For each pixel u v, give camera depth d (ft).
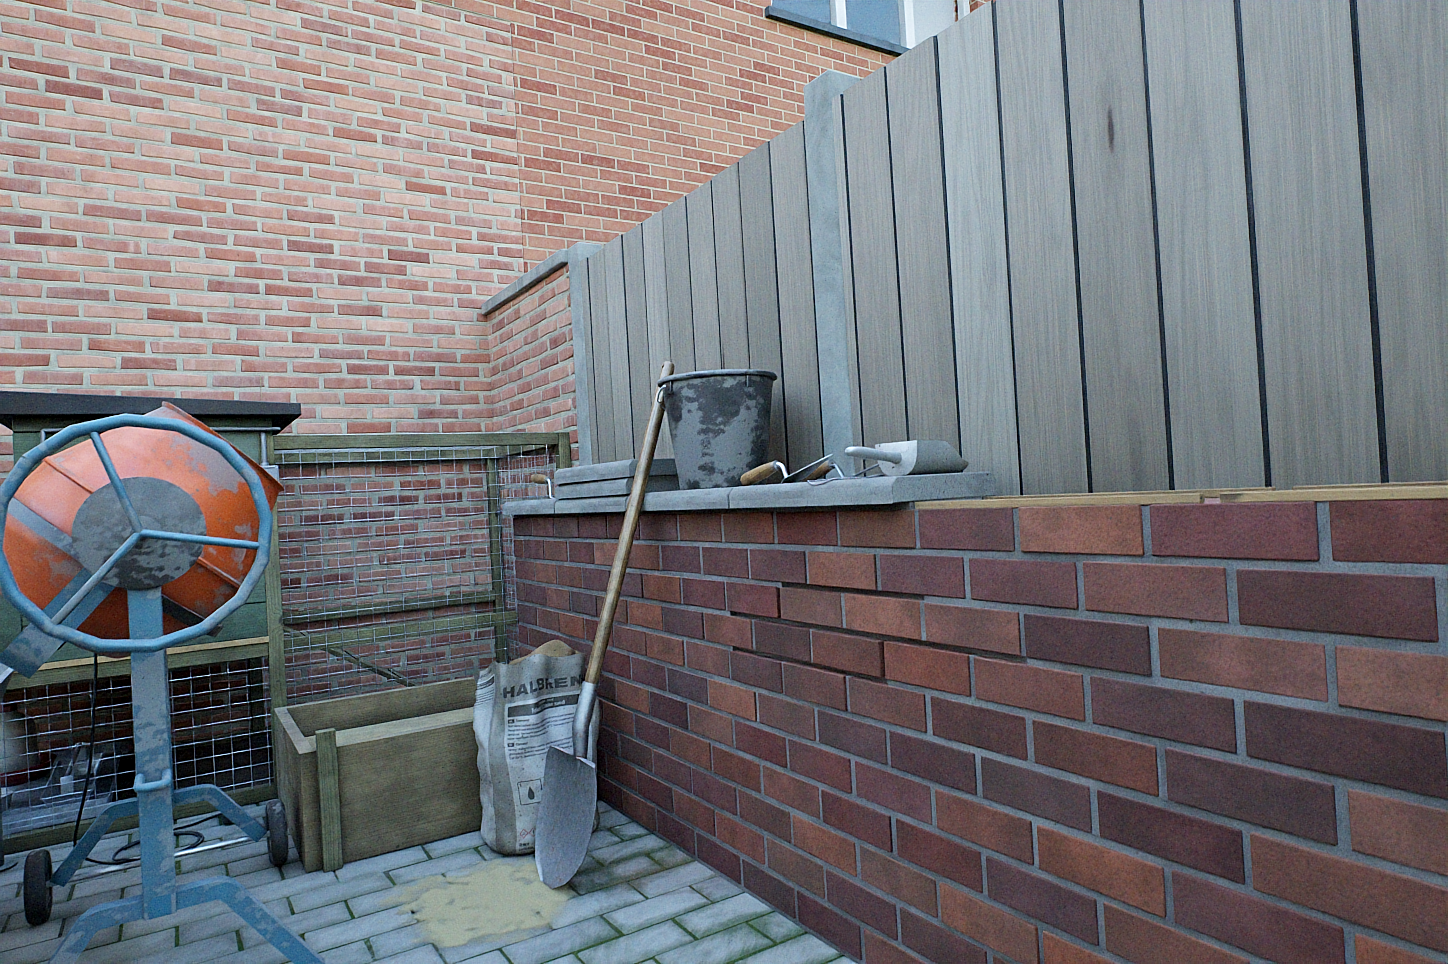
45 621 4.539
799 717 5.743
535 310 11.909
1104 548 3.817
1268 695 3.286
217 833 8.251
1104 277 4.765
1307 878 3.180
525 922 6.128
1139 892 3.744
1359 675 3.015
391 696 9.499
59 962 4.835
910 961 4.962
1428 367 3.565
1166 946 3.657
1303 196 3.923
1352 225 3.768
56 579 5.331
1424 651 2.870
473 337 13.536
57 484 5.450
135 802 6.884
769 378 6.735
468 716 9.314
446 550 13.182
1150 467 4.587
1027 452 5.227
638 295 9.377
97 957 6.004
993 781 4.398
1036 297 5.127
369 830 7.470
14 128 10.628
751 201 7.520
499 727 7.418
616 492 7.664
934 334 5.822
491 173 13.780
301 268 12.281
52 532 5.249
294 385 12.167
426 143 13.273
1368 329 3.739
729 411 6.508
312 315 12.328
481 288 13.629
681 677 7.070
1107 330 4.763
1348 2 3.747
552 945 5.807
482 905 6.426
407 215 13.080
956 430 5.705
